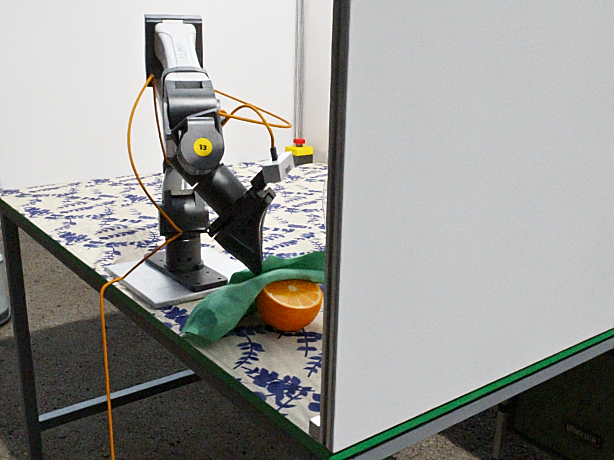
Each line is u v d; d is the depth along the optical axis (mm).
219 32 2088
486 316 827
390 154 659
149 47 1115
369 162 645
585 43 810
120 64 1926
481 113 726
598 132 877
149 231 1480
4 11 1713
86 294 3517
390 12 614
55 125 1859
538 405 2028
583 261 936
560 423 1973
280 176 901
